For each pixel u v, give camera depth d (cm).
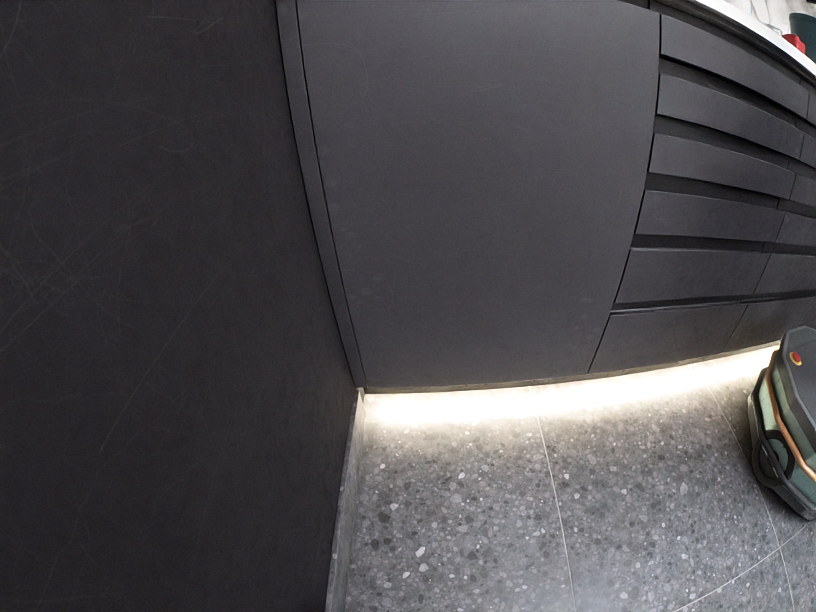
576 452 69.4
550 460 69.0
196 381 23.3
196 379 23.3
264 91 34.2
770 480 42.7
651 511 53.0
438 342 69.0
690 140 40.7
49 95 8.1
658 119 42.2
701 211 48.3
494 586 47.8
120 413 14.8
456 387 87.2
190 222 23.3
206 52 21.6
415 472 70.5
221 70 24.6
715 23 27.7
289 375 42.4
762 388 56.8
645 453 65.0
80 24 8.1
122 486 13.4
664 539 46.7
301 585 34.0
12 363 7.7
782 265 53.1
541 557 51.2
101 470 12.2
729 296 63.9
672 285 58.9
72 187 11.5
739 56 28.6
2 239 7.2
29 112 7.2
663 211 49.3
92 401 12.8
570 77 38.0
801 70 24.0
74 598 6.2
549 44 35.4
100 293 14.2
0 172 6.4
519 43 35.8
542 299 62.0
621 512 55.0
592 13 31.4
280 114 39.6
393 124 43.9
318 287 56.7
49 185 9.8
